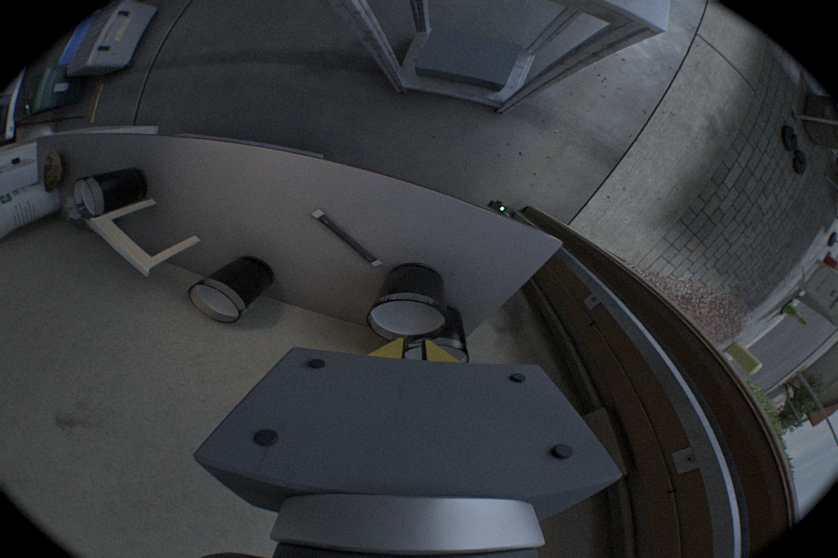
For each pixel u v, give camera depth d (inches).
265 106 30.82
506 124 32.64
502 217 10.45
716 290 50.06
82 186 5.99
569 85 24.83
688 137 25.18
